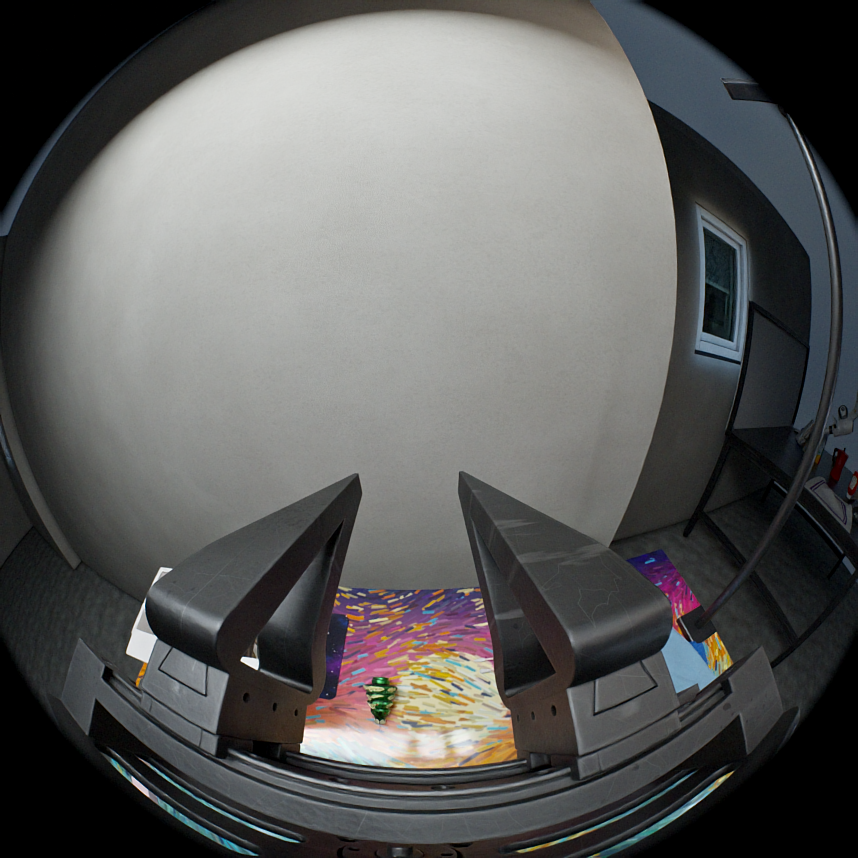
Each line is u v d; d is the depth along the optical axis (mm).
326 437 408
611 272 311
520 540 53
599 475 453
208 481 442
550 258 308
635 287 317
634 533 1400
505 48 133
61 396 332
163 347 331
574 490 464
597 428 413
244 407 384
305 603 63
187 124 148
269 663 52
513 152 243
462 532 493
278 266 303
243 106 165
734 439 942
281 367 362
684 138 427
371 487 447
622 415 404
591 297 328
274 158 230
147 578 662
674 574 316
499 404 393
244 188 244
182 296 301
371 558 520
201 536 512
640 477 1212
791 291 647
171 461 423
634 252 294
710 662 150
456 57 154
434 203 280
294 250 296
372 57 149
